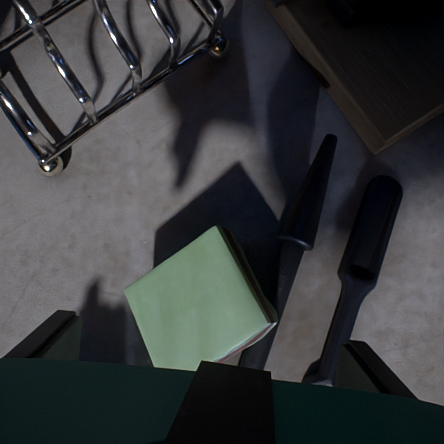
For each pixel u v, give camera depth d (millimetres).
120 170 260
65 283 246
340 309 235
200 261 205
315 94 270
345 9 249
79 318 140
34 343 114
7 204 256
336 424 66
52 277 247
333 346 229
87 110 221
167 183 258
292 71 274
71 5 268
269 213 254
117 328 240
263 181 258
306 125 266
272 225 252
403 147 262
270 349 229
